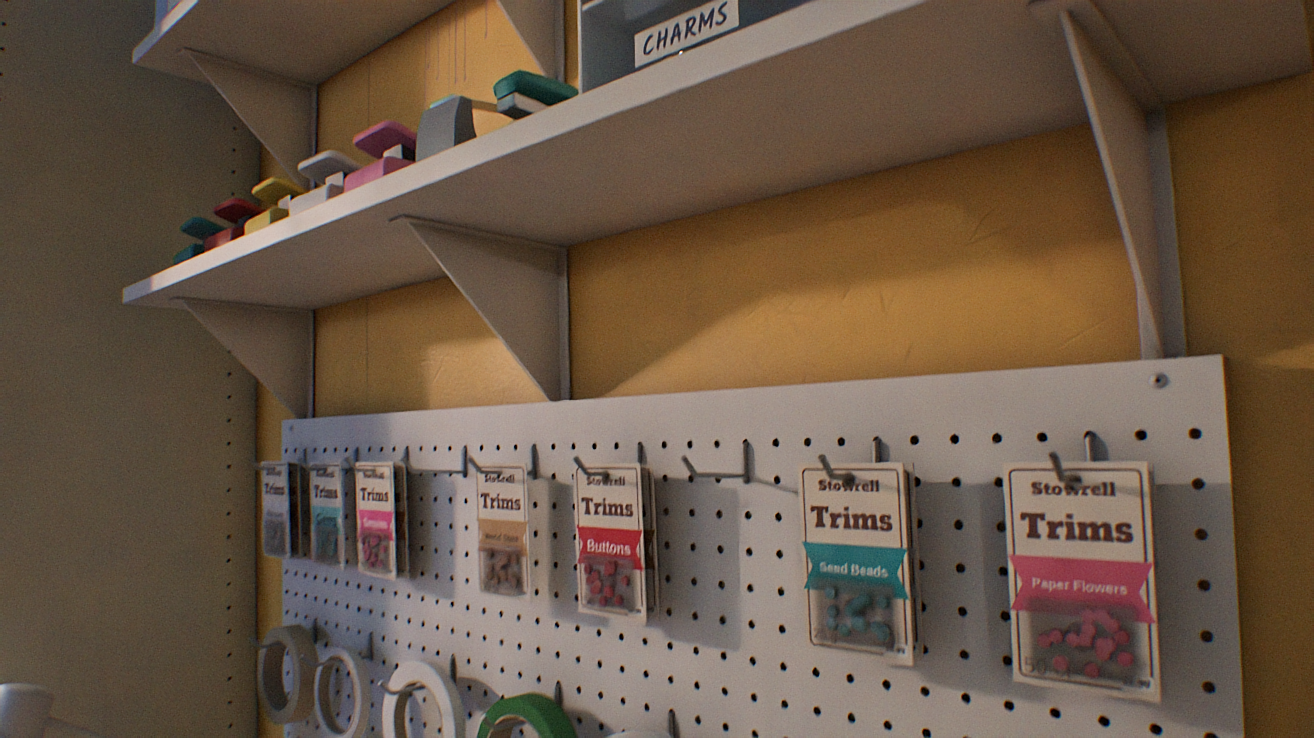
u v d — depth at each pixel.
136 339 1.072
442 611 0.833
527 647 0.747
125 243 1.070
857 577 0.499
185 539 1.100
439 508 0.842
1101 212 0.477
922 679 0.509
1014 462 0.441
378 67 1.008
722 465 0.615
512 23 0.750
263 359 1.036
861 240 0.577
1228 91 0.436
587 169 0.547
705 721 0.615
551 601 0.729
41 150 1.002
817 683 0.556
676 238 0.687
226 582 1.135
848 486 0.519
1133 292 0.464
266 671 0.989
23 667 0.950
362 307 1.006
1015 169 0.510
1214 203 0.439
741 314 0.641
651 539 0.624
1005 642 0.477
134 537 1.053
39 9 1.007
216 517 1.132
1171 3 0.341
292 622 1.041
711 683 0.613
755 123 0.473
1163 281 0.449
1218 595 0.409
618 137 0.490
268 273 0.844
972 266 0.526
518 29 0.753
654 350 0.697
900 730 0.516
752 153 0.524
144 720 1.043
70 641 0.989
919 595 0.488
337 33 0.964
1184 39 0.374
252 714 1.146
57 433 0.997
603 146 0.504
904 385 0.525
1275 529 0.415
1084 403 0.455
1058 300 0.491
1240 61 0.397
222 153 1.172
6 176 0.973
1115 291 0.470
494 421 0.790
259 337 1.034
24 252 0.983
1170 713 0.420
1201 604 0.414
